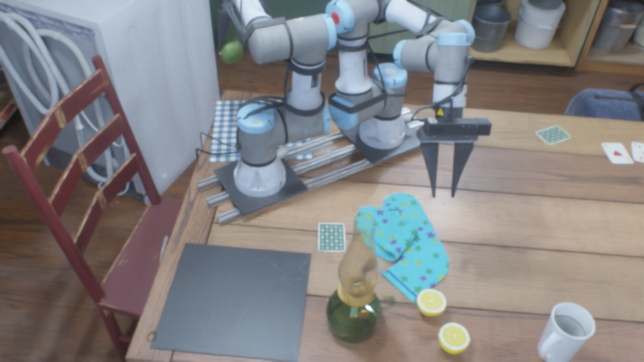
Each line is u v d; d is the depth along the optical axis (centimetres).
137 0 192.7
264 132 125.8
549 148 158.0
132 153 164.6
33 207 237.9
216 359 108.0
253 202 135.3
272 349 109.7
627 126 166.7
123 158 224.3
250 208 133.8
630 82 324.2
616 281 124.5
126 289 155.2
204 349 109.2
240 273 122.8
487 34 313.1
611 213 140.0
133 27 195.6
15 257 218.3
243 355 108.6
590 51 330.8
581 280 124.5
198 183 140.5
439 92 107.0
